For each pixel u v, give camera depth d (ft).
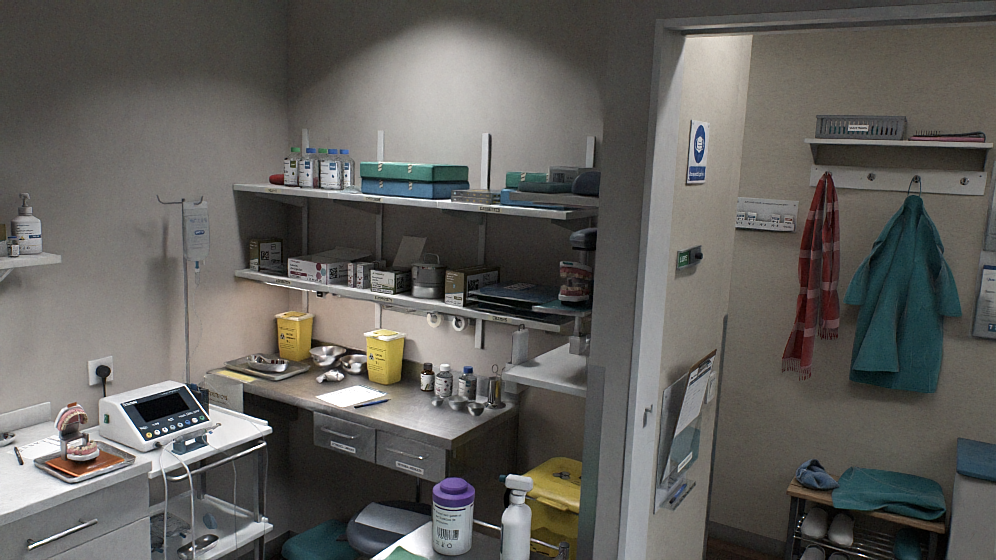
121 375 8.429
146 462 6.869
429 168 7.916
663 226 5.488
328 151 8.819
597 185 5.601
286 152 10.095
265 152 9.793
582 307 6.069
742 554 11.327
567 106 7.945
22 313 7.444
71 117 7.627
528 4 8.040
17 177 7.257
